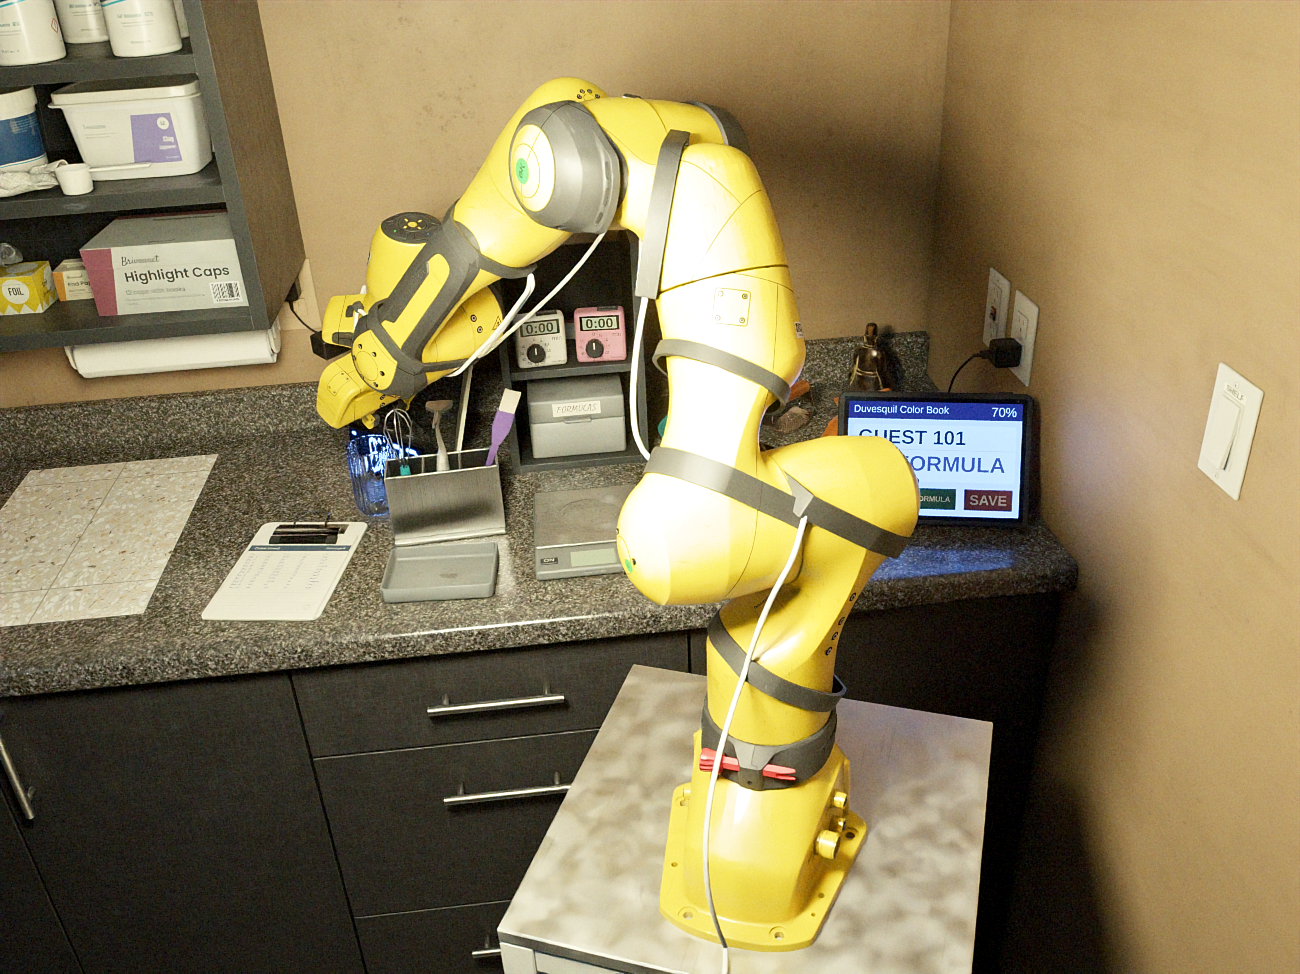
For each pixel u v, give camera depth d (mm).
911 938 960
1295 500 989
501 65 1654
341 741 1468
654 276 883
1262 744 1069
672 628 1402
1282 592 1019
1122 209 1241
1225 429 1067
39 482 1739
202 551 1546
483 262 1095
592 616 1384
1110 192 1263
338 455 1778
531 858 1608
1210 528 1126
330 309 1367
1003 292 1578
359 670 1417
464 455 1555
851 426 1501
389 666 1419
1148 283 1201
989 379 1672
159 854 1528
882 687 1526
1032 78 1432
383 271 1273
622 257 1718
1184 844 1229
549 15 1629
